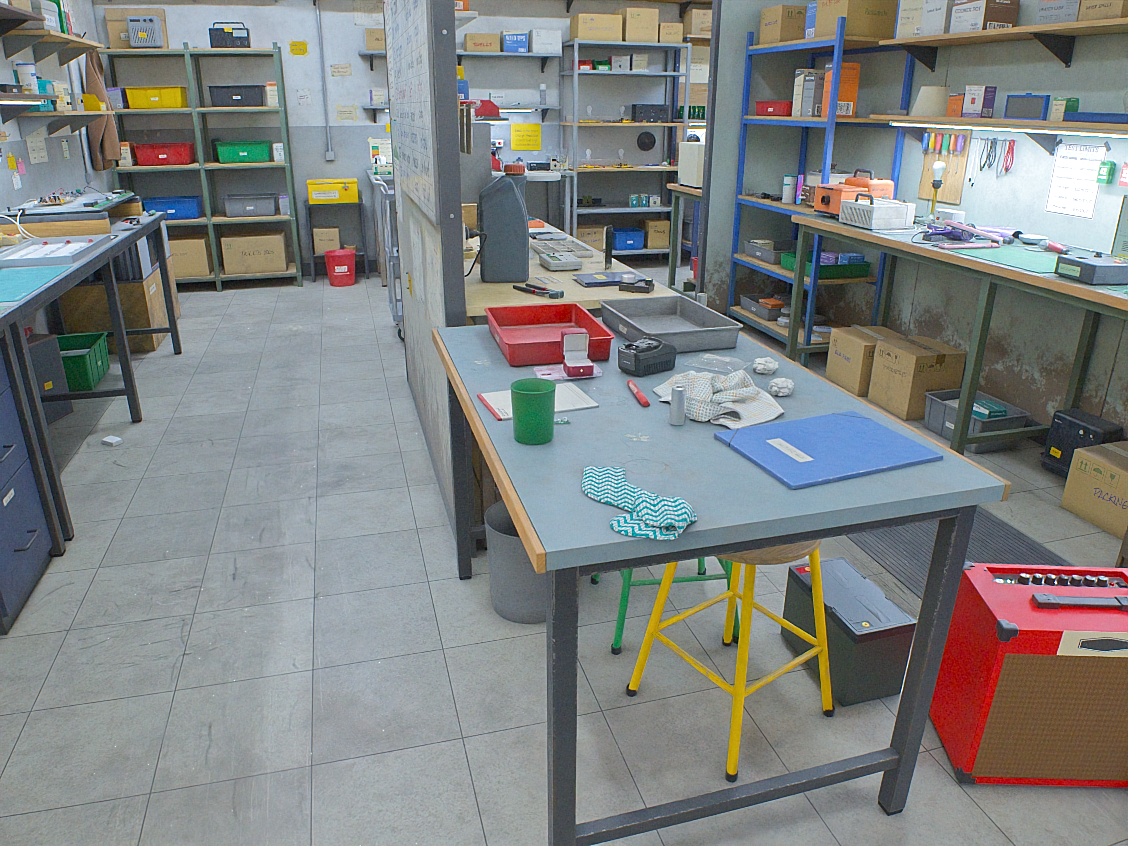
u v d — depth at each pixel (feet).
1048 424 10.802
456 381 5.653
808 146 15.763
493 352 6.316
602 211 21.775
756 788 4.700
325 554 8.163
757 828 5.040
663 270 22.635
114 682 6.260
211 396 12.600
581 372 5.636
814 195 13.571
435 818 5.103
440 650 6.732
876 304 14.016
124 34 18.103
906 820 5.080
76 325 14.390
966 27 10.566
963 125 10.683
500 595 7.080
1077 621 4.891
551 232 11.442
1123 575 5.421
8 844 4.788
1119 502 8.464
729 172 15.688
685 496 3.997
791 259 14.371
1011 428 10.663
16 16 11.777
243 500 9.264
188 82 17.978
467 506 7.466
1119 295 7.405
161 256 14.064
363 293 19.634
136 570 7.817
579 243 10.117
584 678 6.414
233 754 5.582
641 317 7.322
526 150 22.090
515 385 4.644
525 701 6.156
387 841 4.929
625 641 6.868
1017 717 5.083
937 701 5.803
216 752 5.595
